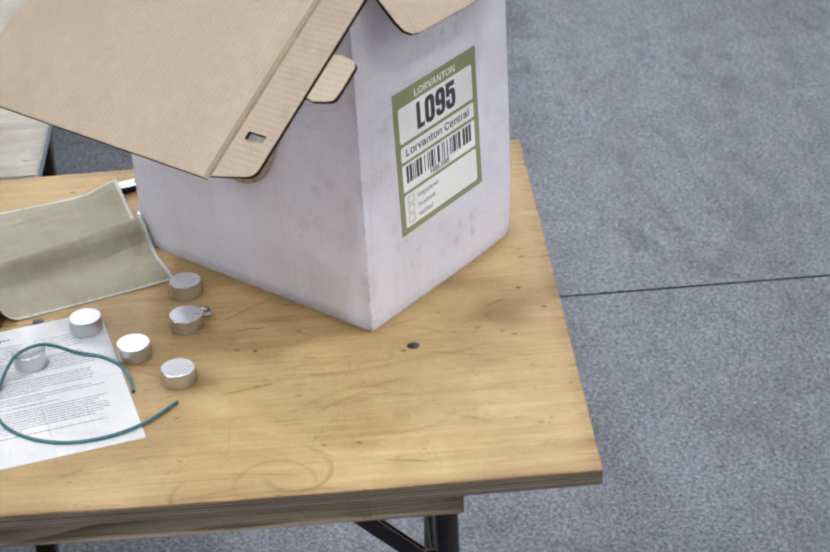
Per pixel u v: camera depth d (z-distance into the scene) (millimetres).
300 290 2054
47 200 2300
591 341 3365
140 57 1828
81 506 1778
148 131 1777
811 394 3189
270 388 1930
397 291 2025
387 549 2905
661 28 4496
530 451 1816
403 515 1828
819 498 2949
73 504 1781
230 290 2097
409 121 1951
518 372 1931
